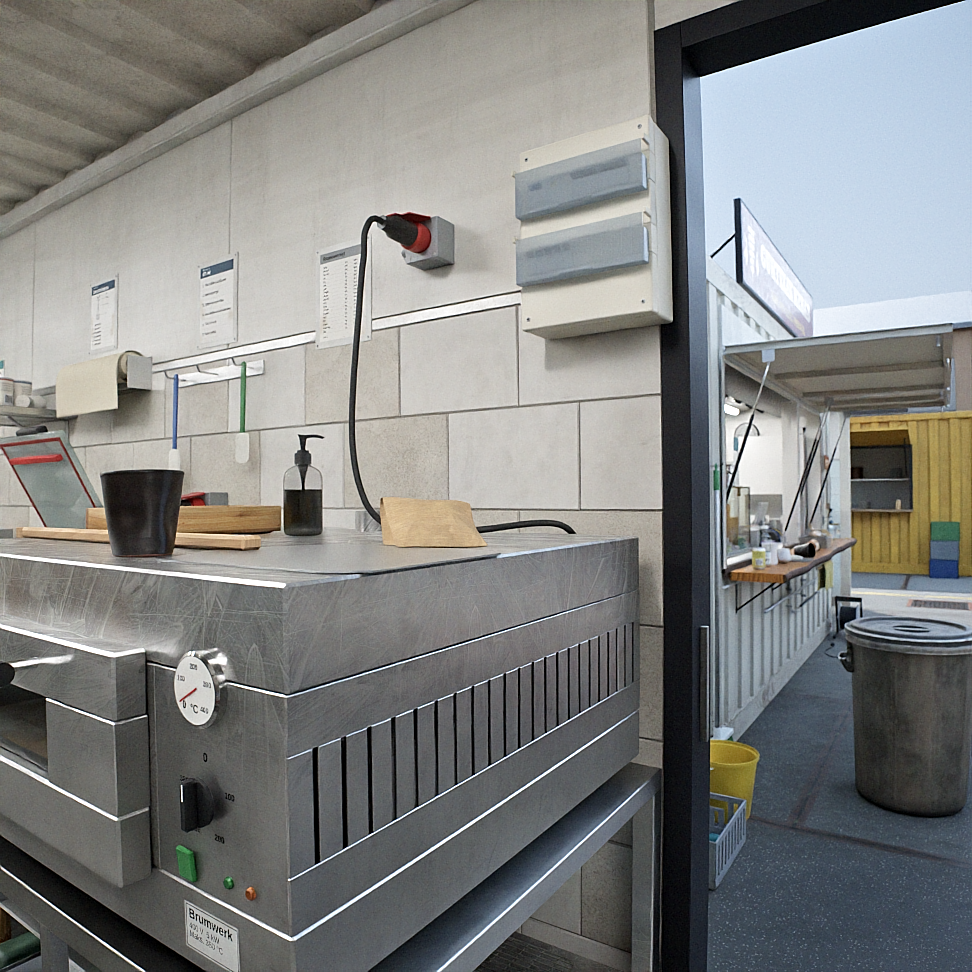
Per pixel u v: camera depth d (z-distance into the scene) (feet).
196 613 2.058
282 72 5.595
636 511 4.079
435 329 4.882
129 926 2.435
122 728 2.125
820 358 12.706
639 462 4.057
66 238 7.878
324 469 5.483
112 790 2.113
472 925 2.475
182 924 2.115
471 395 4.712
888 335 10.395
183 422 6.533
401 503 3.257
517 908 2.629
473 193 4.709
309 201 5.600
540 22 4.422
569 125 4.308
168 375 6.678
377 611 2.132
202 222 6.401
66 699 2.273
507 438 4.554
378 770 2.125
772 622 14.937
